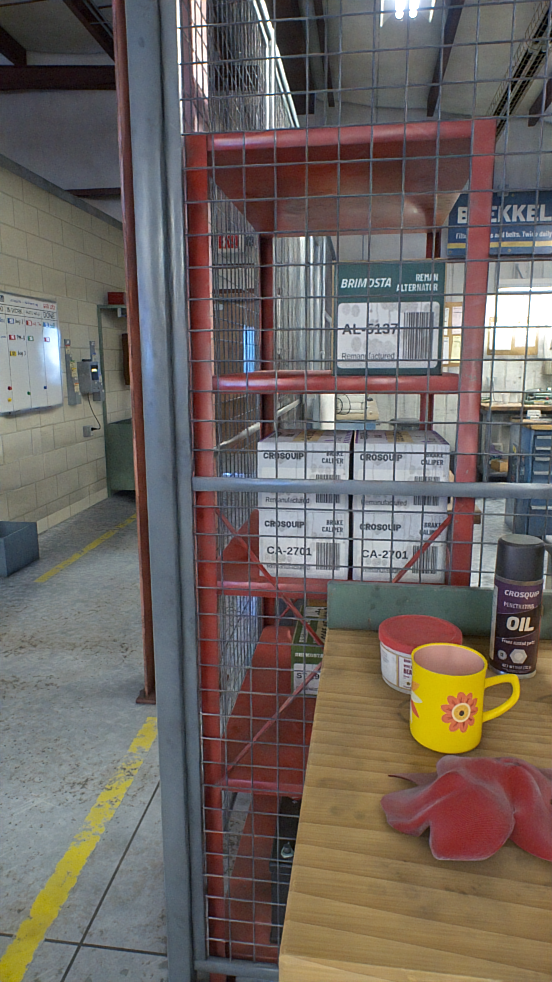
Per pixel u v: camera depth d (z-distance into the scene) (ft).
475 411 3.559
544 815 1.992
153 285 3.488
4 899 5.370
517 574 2.910
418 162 3.710
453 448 23.335
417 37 17.142
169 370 3.580
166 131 3.377
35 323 16.282
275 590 3.812
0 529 14.705
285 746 4.595
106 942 4.968
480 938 1.655
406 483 3.577
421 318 3.736
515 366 22.497
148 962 4.801
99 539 16.241
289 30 16.276
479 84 19.315
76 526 17.543
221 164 3.731
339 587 3.522
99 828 6.180
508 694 2.862
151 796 6.632
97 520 18.197
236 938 4.627
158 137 3.338
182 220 3.456
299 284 11.023
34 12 20.275
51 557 14.769
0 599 12.166
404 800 2.091
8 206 15.028
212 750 4.201
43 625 10.956
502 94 13.549
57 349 17.476
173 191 3.431
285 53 17.492
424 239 22.620
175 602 3.837
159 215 3.412
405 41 17.396
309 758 2.419
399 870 1.877
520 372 22.538
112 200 23.915
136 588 12.724
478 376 3.521
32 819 6.308
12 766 7.137
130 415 23.151
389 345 3.790
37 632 10.673
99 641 10.319
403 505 3.840
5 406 15.010
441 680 2.366
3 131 23.890
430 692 2.403
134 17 3.240
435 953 1.614
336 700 2.818
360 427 15.738
